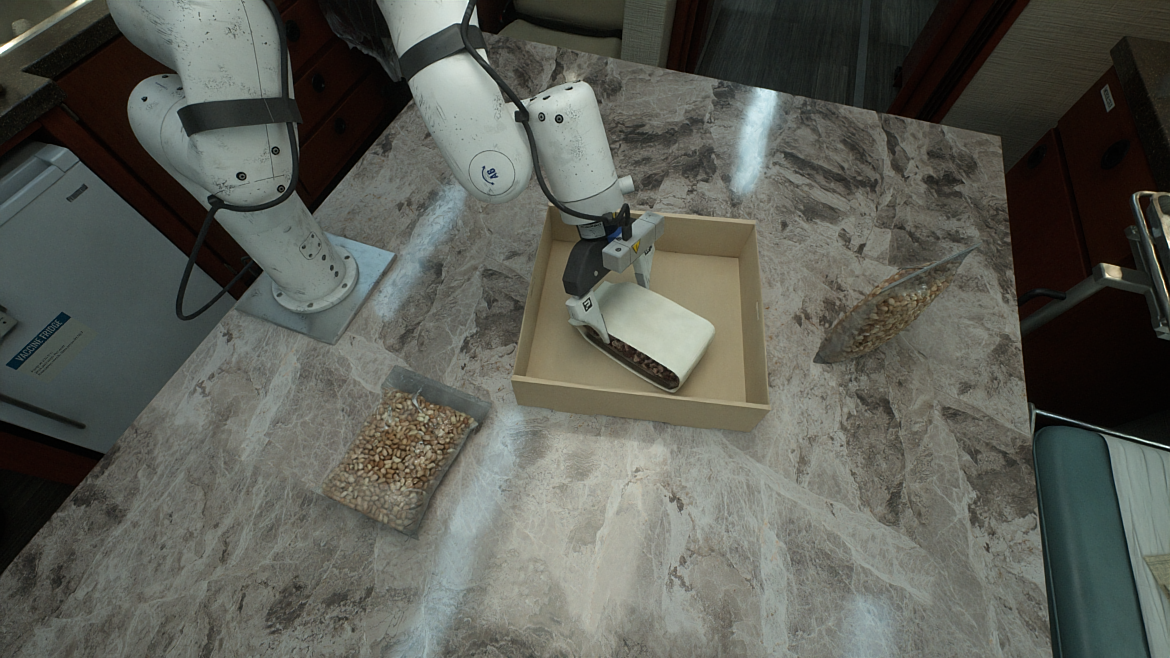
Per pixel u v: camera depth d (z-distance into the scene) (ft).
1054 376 4.173
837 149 2.915
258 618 1.715
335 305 2.343
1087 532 2.144
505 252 2.539
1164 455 2.302
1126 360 3.772
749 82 8.127
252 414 2.100
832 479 1.938
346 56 6.138
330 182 6.834
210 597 1.749
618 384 2.132
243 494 1.931
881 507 1.883
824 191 2.740
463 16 1.271
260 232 1.908
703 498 1.906
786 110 3.104
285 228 1.961
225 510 1.901
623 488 1.928
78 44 3.617
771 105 3.131
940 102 4.845
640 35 4.756
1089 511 2.187
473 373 2.189
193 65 1.278
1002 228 2.590
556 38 6.027
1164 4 3.744
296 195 2.001
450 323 2.323
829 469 1.958
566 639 1.675
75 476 4.260
